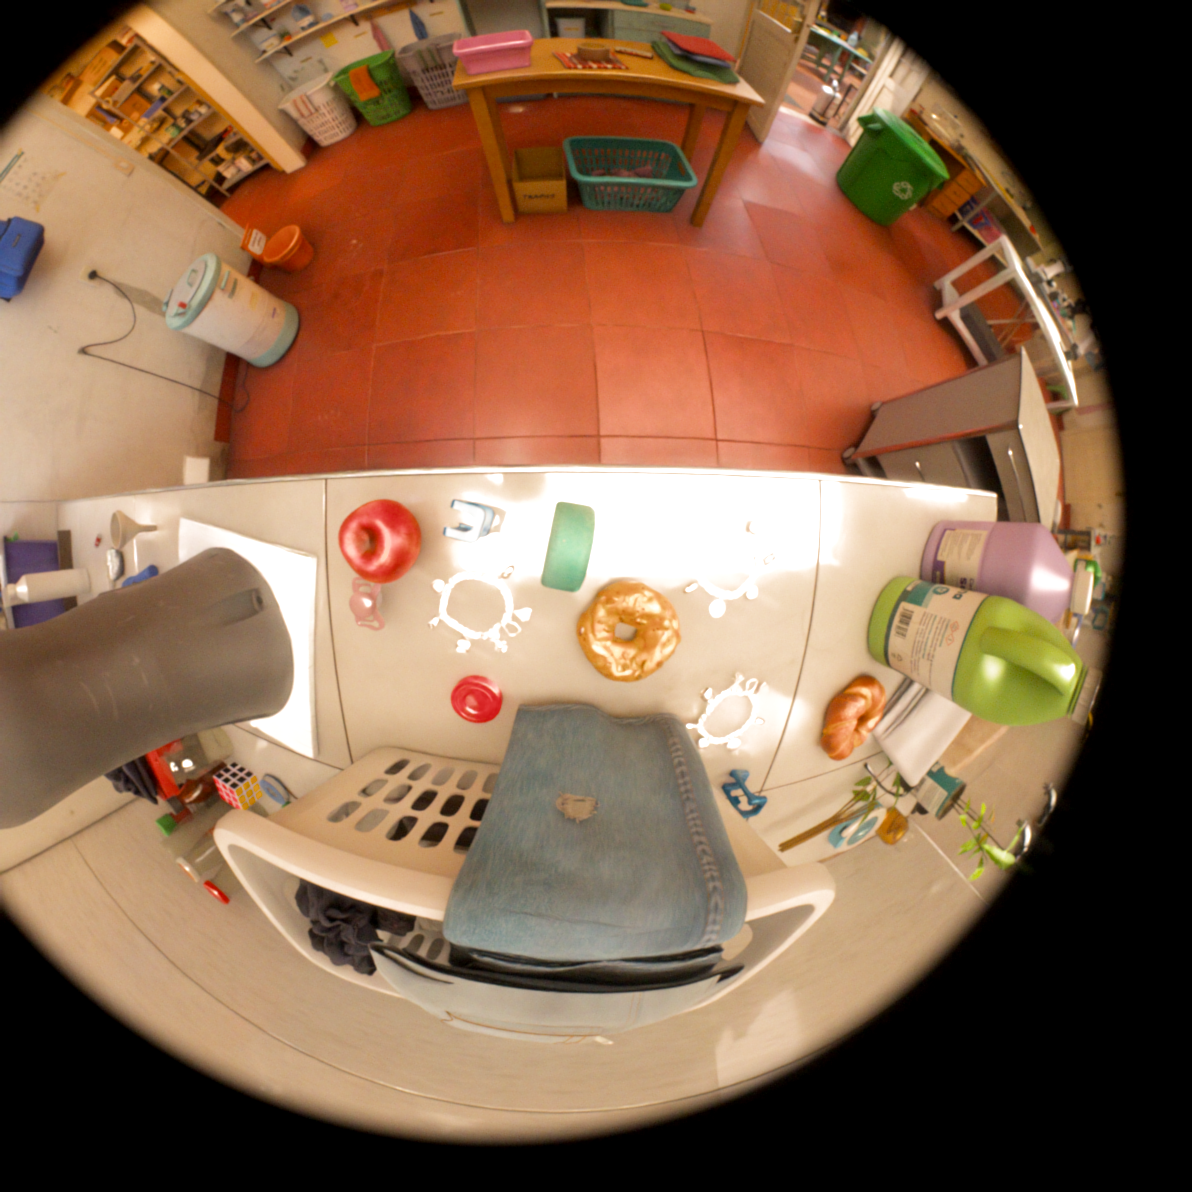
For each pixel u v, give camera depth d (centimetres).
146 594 23.8
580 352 120.1
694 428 113.2
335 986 13.5
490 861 14.6
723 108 43.2
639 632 28.5
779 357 104.5
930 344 78.8
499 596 32.1
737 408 109.6
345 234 138.8
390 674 34.5
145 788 27.1
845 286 92.3
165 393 108.6
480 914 11.1
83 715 11.0
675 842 14.2
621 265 115.5
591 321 119.0
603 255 116.6
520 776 21.2
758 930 9.7
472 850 15.6
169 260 88.4
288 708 35.9
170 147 82.2
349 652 35.3
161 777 31.5
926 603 16.6
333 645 35.8
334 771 36.8
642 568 29.7
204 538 37.9
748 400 108.5
